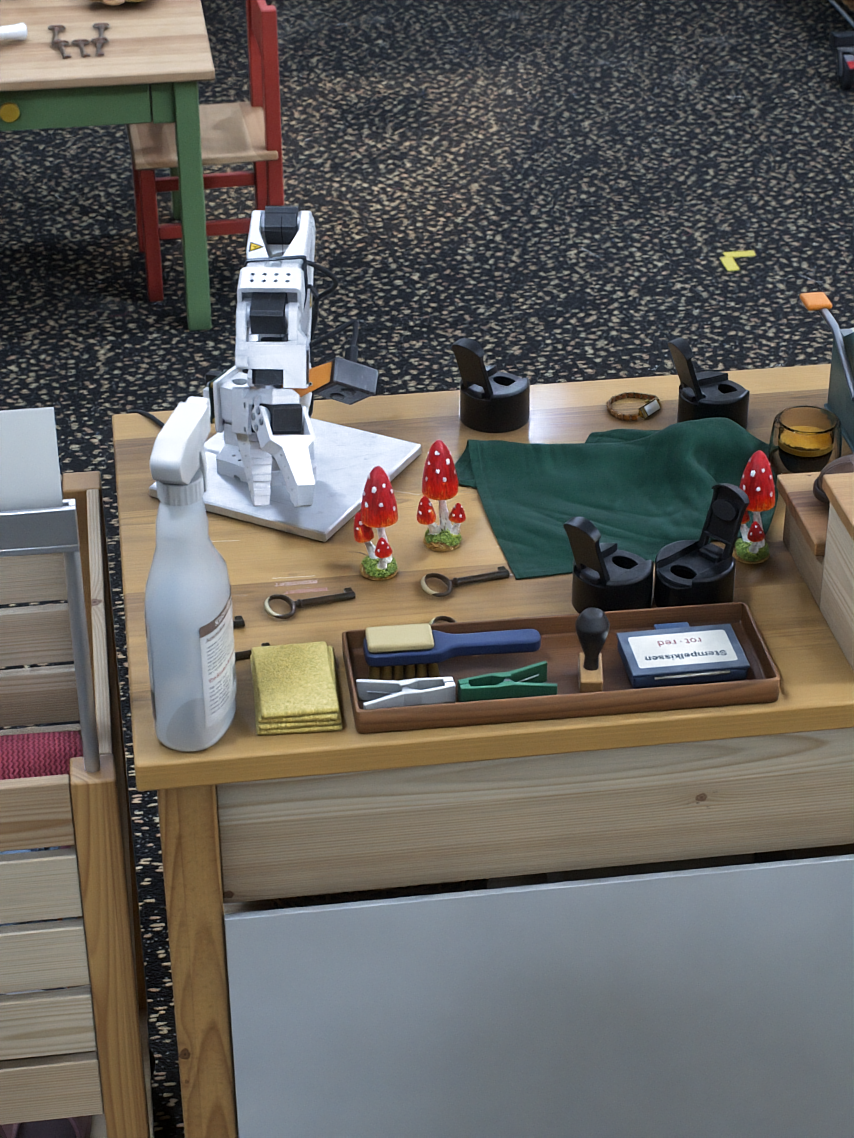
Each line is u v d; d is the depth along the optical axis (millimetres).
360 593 1959
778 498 2091
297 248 2001
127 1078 1967
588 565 1902
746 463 2133
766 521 2043
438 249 4548
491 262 4494
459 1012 1941
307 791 1826
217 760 1762
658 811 1886
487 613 1931
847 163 4915
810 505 1954
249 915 1860
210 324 4239
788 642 1891
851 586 1840
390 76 5392
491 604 1943
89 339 4216
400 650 1827
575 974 1937
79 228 4649
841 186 4808
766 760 1874
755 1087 2035
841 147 4994
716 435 2117
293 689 1803
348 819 1846
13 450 1674
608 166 4910
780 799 1897
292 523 2037
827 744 1875
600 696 1794
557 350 4165
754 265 4473
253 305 1936
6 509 1694
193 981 1890
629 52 5523
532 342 4193
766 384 2283
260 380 1941
